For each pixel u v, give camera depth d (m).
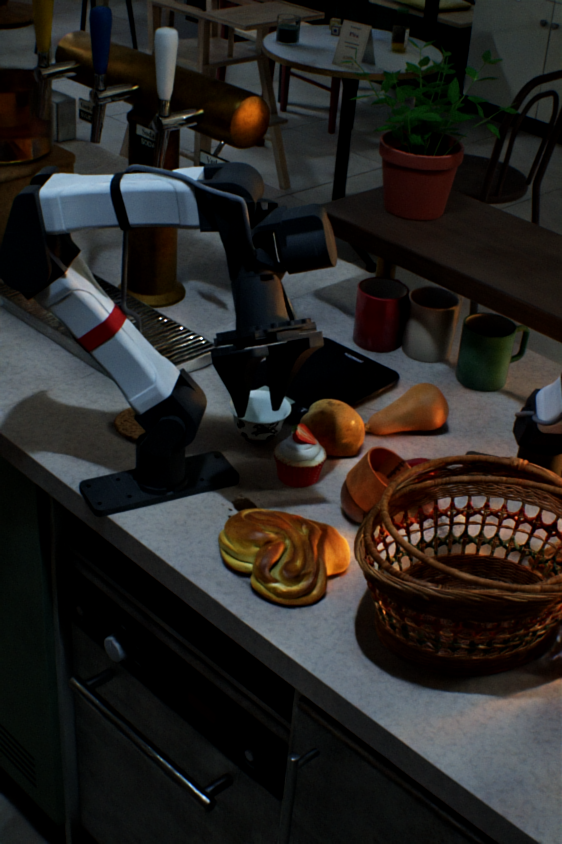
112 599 1.652
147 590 1.607
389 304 1.845
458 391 1.808
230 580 1.401
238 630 1.356
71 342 1.812
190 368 1.793
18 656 1.885
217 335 1.375
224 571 1.414
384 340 1.880
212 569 1.416
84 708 1.843
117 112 5.618
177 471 1.514
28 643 1.837
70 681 1.705
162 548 1.443
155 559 1.438
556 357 3.822
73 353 1.819
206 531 1.477
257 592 1.386
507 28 5.580
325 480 1.587
